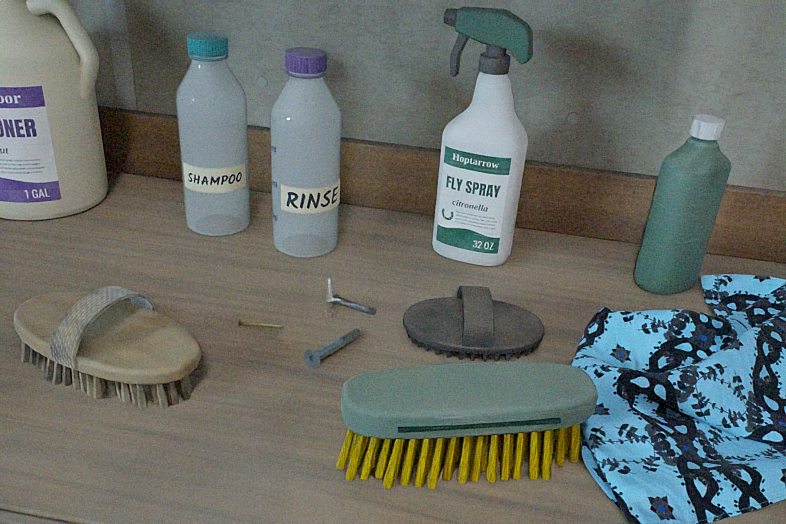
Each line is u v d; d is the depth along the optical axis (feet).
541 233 3.252
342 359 2.369
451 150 2.781
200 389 2.200
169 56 3.297
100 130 3.188
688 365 2.344
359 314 2.602
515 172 2.770
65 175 3.022
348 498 1.869
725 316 2.712
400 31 3.058
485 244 2.894
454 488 1.920
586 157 3.154
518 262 3.007
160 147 3.431
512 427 1.856
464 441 1.883
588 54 2.963
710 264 3.094
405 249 3.045
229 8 3.148
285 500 1.852
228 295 2.657
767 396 2.216
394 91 3.178
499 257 2.931
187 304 2.591
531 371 1.969
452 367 1.963
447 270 2.914
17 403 2.104
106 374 2.067
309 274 2.821
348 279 2.806
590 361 2.287
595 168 3.151
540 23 2.943
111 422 2.058
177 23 3.221
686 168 2.604
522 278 2.895
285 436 2.049
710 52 2.878
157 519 1.780
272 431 2.063
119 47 3.315
